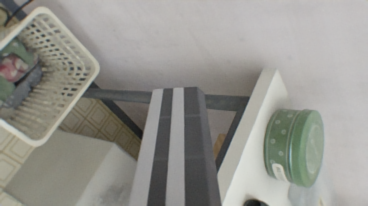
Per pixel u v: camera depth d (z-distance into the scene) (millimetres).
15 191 842
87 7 685
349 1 397
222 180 432
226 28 537
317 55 492
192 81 732
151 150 61
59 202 717
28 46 864
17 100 825
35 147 945
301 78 552
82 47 754
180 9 552
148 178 53
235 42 555
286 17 461
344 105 557
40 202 754
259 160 487
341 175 765
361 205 846
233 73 633
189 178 52
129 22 657
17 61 825
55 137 921
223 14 514
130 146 1238
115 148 758
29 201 780
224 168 443
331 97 556
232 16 509
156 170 55
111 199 756
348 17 415
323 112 600
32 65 856
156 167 56
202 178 52
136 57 763
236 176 433
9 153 889
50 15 689
